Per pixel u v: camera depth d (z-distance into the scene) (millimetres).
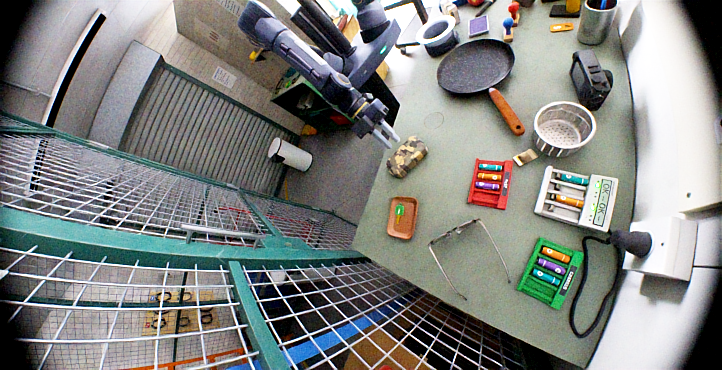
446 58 496
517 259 291
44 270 682
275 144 2200
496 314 284
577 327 190
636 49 166
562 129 284
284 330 1805
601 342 157
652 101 146
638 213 167
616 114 214
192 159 2008
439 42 513
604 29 208
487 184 353
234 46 1663
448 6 501
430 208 443
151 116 1564
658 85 130
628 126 197
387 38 693
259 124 2562
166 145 1755
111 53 929
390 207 522
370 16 641
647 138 161
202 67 1860
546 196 278
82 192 1069
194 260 285
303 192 2512
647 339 89
